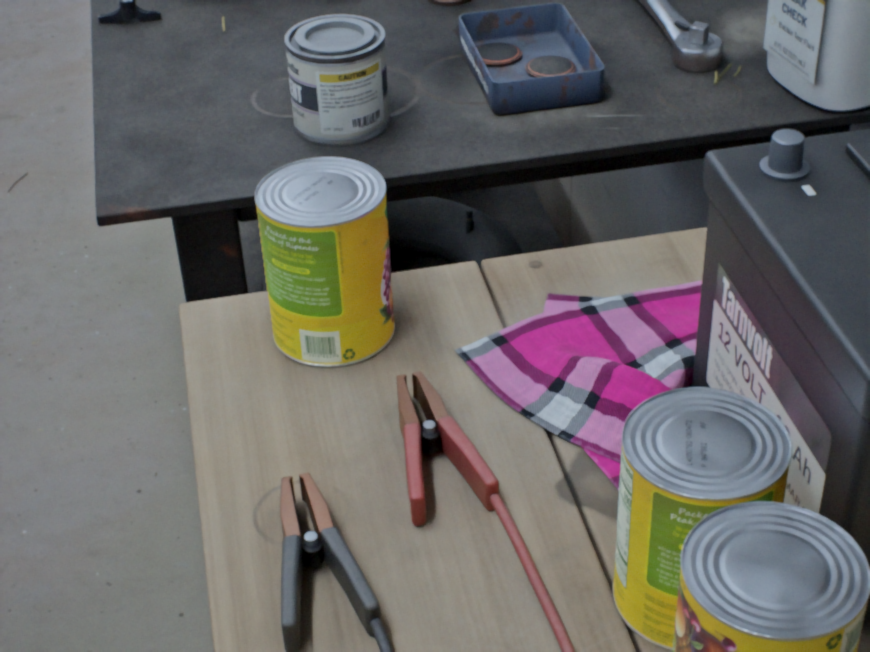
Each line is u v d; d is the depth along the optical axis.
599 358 0.820
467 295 0.915
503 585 0.714
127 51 1.219
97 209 1.015
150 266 2.496
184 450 2.103
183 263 1.104
